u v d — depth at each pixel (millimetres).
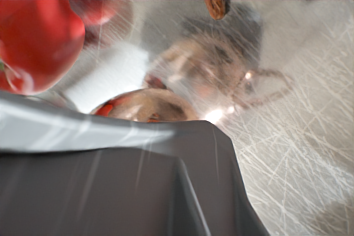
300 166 252
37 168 54
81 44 249
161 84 264
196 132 98
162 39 244
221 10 209
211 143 100
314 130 234
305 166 250
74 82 299
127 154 71
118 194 63
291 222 282
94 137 58
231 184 95
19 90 235
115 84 282
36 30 215
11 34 206
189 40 237
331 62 207
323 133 232
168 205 71
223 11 210
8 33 206
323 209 263
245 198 91
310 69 214
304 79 219
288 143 246
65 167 58
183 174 77
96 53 274
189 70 248
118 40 259
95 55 275
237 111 250
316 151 241
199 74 247
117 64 271
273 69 224
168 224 67
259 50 221
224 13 212
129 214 62
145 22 243
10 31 206
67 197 54
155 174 74
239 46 225
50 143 52
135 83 273
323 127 230
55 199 53
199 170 87
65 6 236
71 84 301
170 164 80
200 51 238
